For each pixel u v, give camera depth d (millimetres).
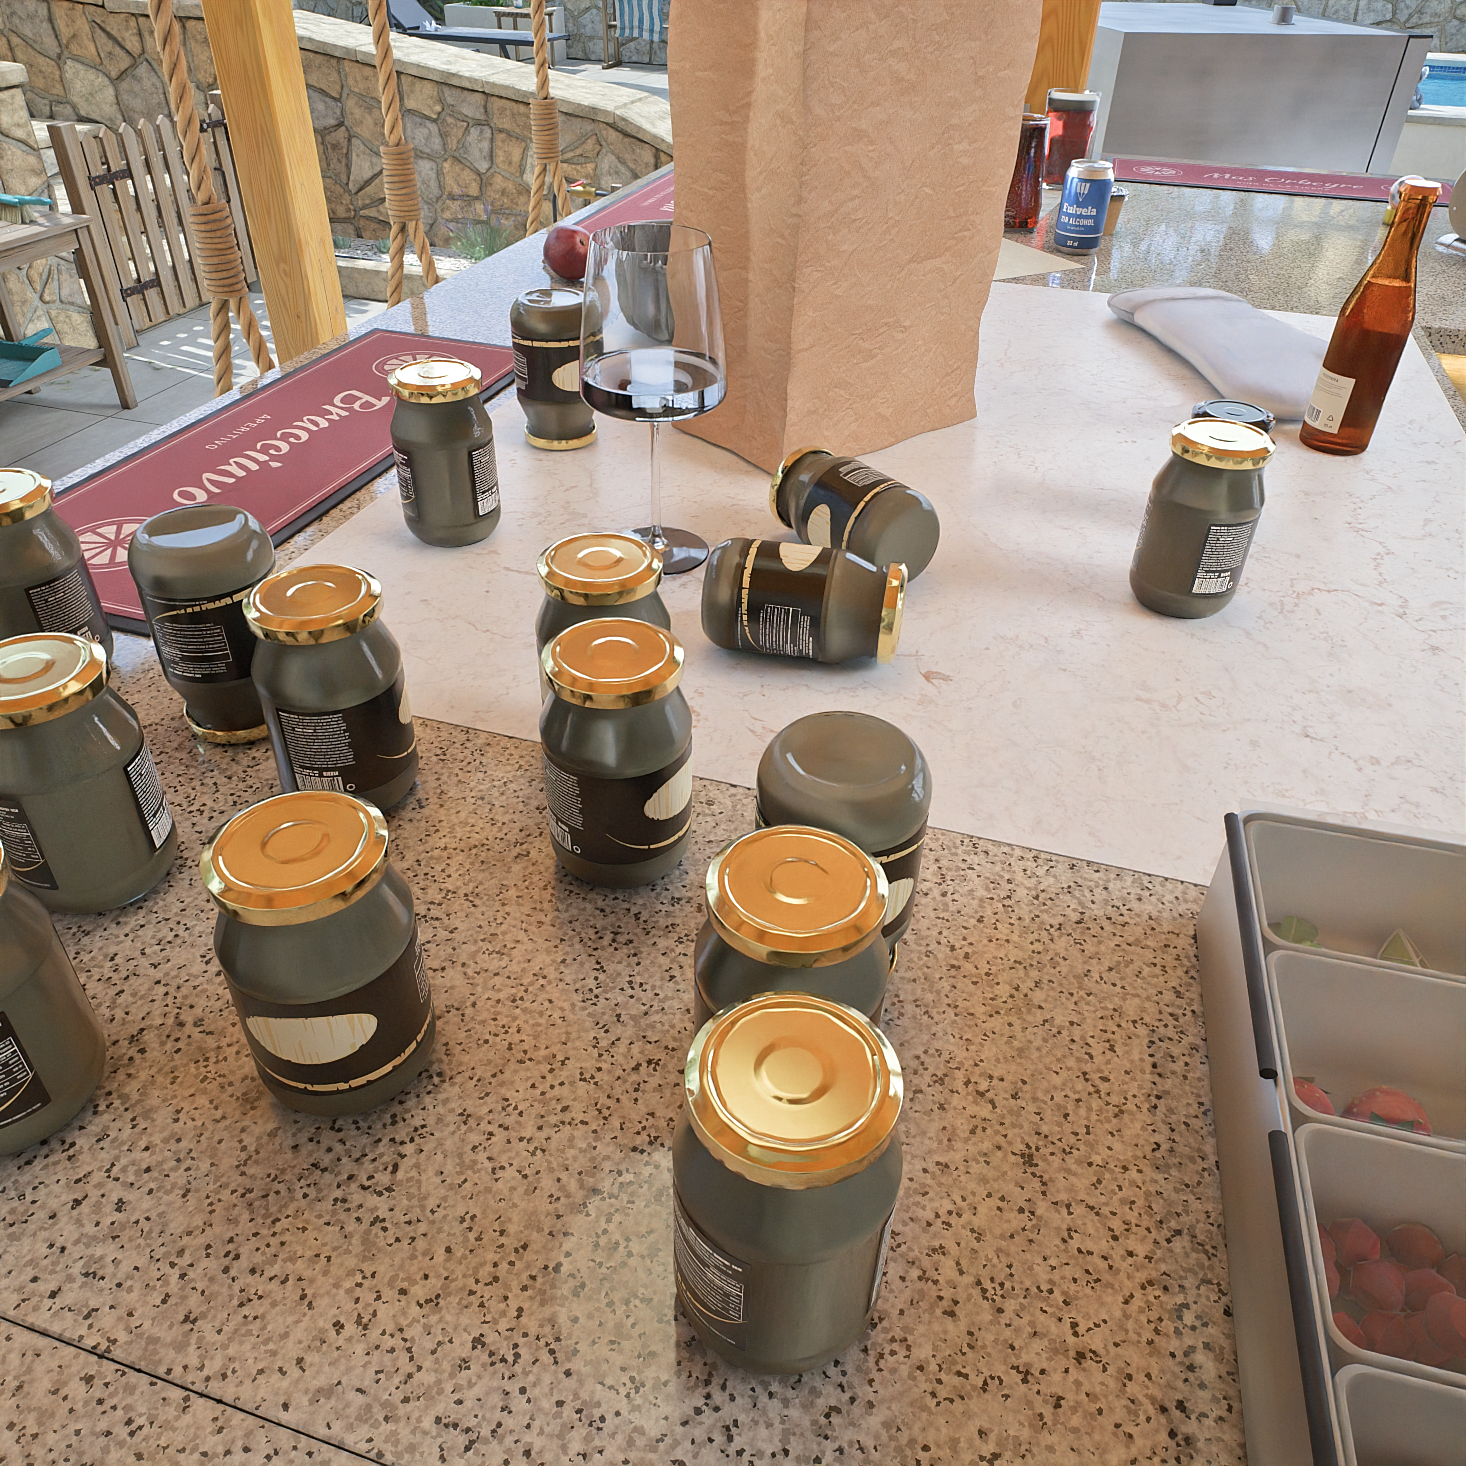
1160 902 582
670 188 1913
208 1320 403
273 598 561
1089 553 889
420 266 4503
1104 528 925
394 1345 398
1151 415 1130
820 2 775
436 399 799
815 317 914
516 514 921
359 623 555
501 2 10523
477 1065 492
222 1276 416
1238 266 1604
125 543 859
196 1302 408
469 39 9272
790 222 866
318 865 410
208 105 4764
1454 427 1122
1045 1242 434
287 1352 395
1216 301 1333
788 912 397
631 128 4277
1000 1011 523
